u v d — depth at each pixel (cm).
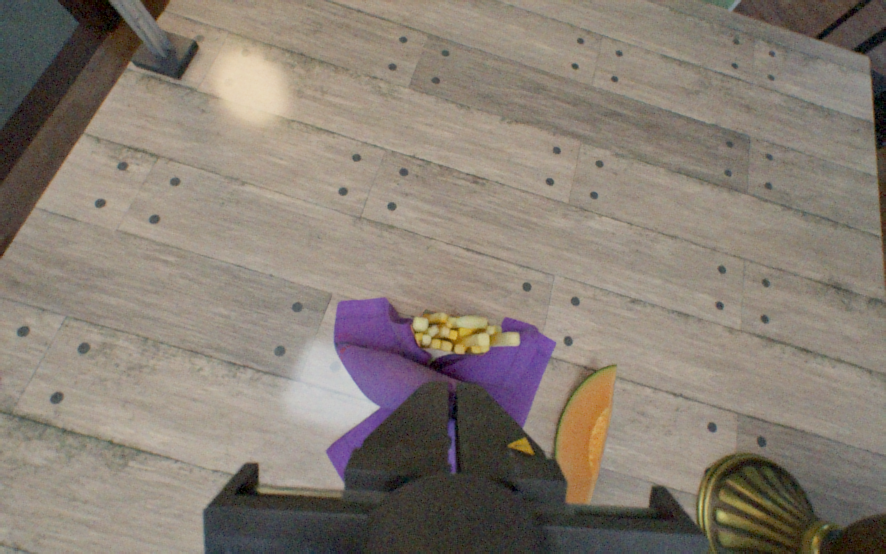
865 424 44.3
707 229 48.9
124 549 33.3
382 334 39.6
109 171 42.0
